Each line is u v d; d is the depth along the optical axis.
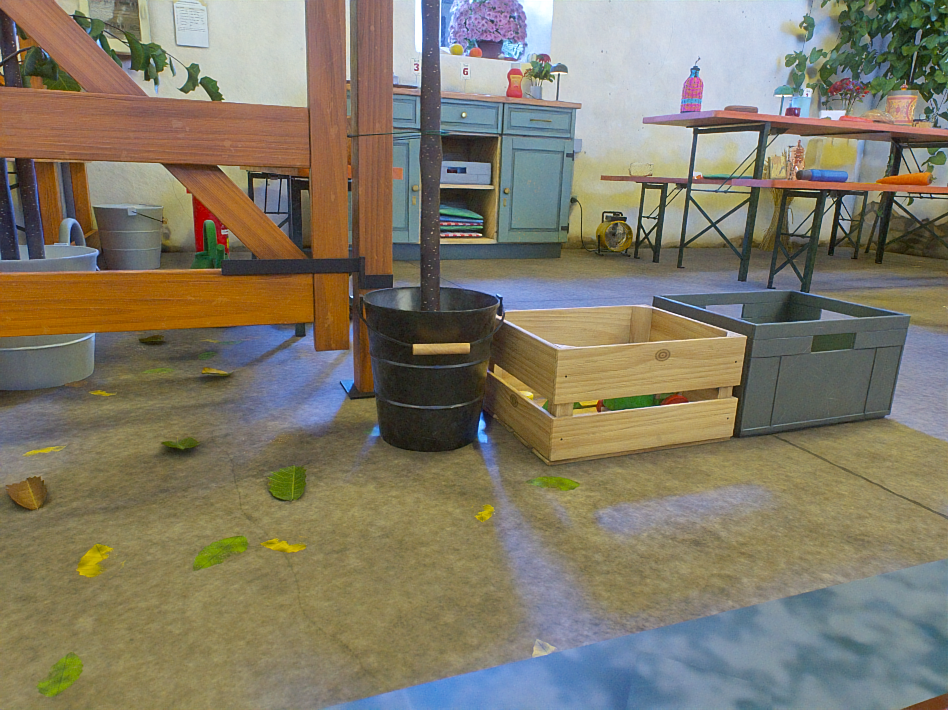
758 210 4.924
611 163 4.375
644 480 1.054
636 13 4.178
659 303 1.426
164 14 3.266
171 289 1.223
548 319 1.358
